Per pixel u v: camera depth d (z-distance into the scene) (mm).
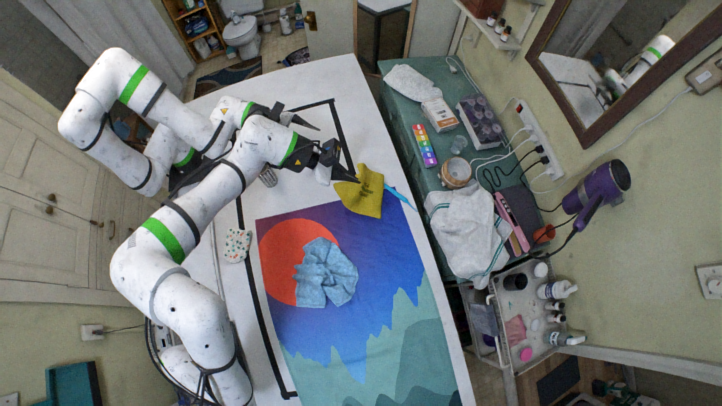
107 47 910
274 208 935
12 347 282
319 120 1074
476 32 959
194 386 458
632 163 430
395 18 1194
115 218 1011
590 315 623
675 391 684
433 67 1159
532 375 1296
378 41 1385
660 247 354
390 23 1236
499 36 751
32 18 670
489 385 1302
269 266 858
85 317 620
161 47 1661
